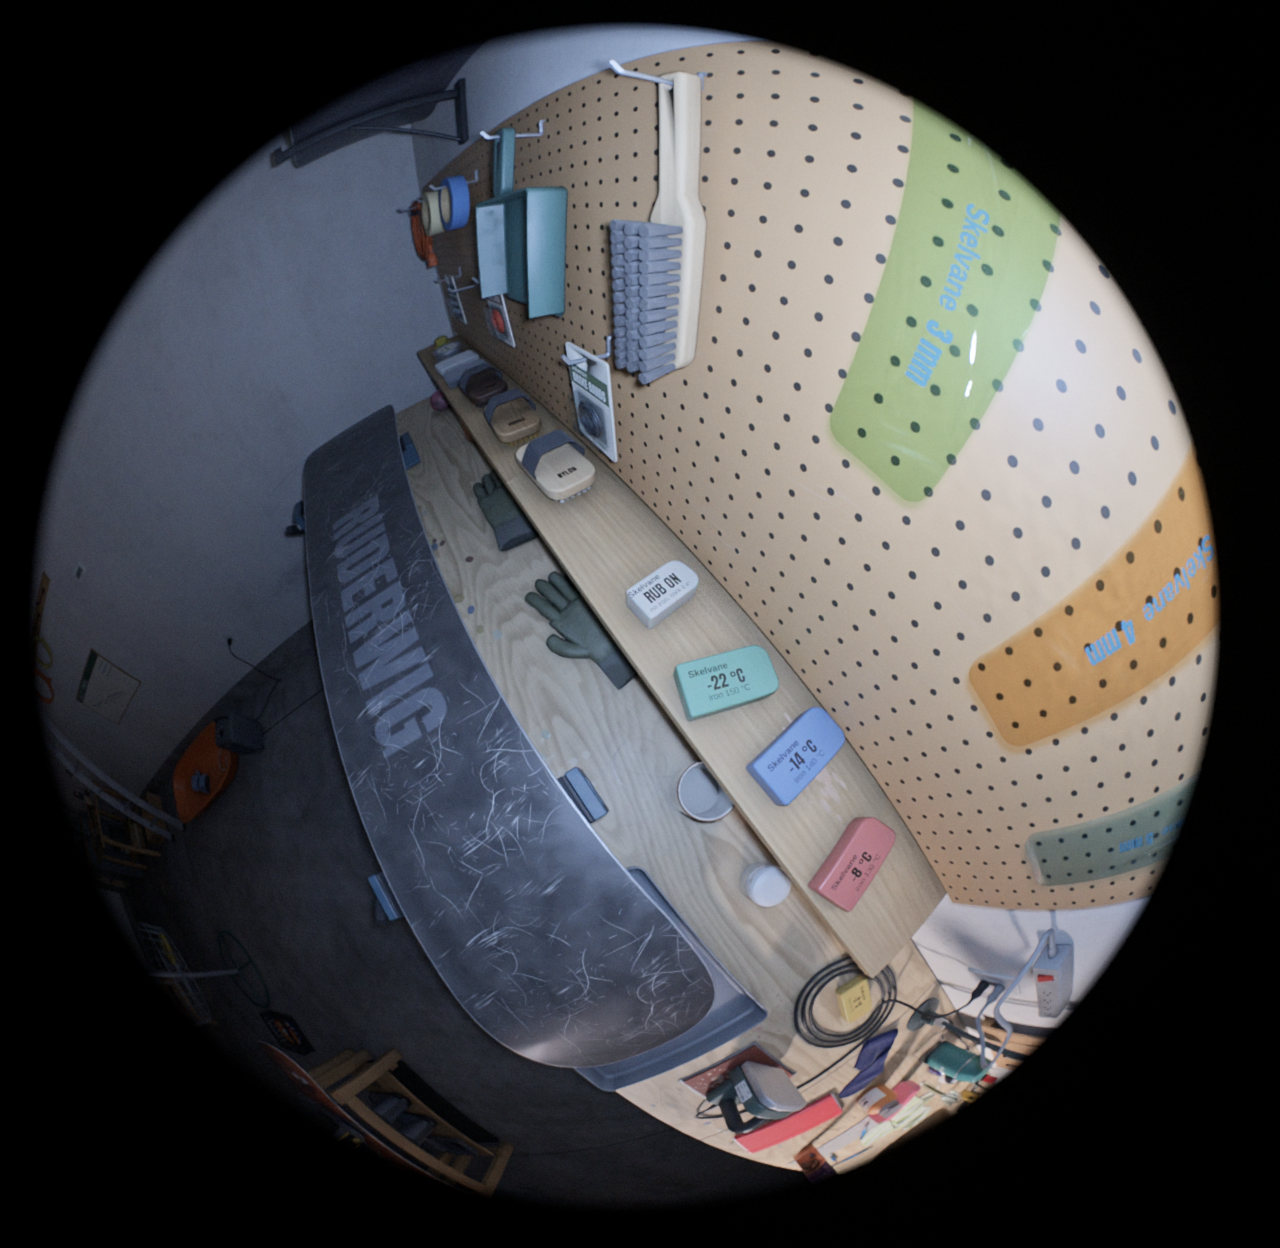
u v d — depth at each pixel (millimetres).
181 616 811
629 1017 257
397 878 317
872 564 210
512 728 409
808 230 100
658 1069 258
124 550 401
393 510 570
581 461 473
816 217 90
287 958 737
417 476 817
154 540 539
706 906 426
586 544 451
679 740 543
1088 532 64
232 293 278
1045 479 79
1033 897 104
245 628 1165
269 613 1237
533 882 330
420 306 797
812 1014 306
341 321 659
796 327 156
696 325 205
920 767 236
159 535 554
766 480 259
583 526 464
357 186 277
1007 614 128
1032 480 86
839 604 257
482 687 431
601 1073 264
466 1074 606
